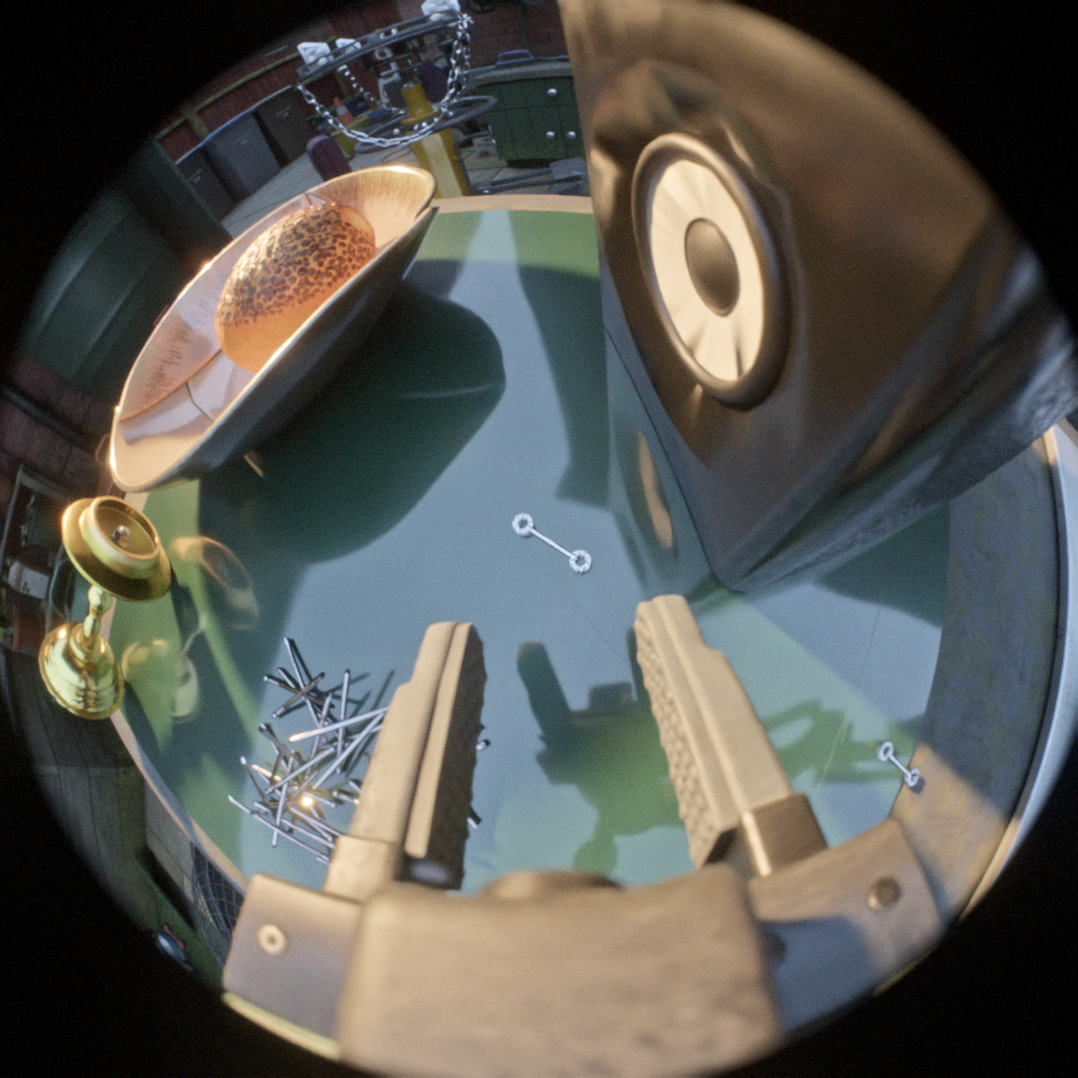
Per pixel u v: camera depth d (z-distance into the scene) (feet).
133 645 0.565
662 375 0.423
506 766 0.414
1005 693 0.294
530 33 2.184
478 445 0.534
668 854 0.353
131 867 1.689
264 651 0.501
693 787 0.168
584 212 0.680
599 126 0.232
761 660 0.403
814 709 0.374
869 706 0.358
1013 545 0.352
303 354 0.395
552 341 0.568
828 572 0.415
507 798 0.402
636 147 0.233
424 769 0.180
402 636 0.476
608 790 0.390
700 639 0.246
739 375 0.282
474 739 0.246
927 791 0.296
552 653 0.444
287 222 0.424
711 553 0.425
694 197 0.225
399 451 0.553
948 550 0.382
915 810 0.292
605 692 0.423
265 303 0.431
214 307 0.651
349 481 0.554
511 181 2.542
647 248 0.335
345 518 0.537
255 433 0.436
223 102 4.518
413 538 0.510
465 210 0.752
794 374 0.198
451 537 0.502
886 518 0.219
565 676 0.435
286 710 0.470
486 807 0.402
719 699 0.194
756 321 0.231
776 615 0.414
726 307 0.276
